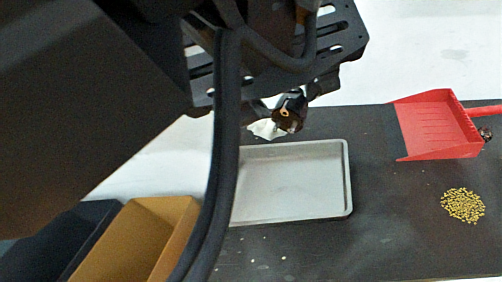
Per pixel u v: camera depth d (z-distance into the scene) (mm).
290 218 394
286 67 83
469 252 392
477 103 689
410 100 681
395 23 540
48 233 892
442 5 517
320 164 524
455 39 577
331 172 508
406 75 644
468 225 426
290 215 438
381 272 372
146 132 53
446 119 633
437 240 407
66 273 743
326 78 196
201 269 68
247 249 399
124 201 1034
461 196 464
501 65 639
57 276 906
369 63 611
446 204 456
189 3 64
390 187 485
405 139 578
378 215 441
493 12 535
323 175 503
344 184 480
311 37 93
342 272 372
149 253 990
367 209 450
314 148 530
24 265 821
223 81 68
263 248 400
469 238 409
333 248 399
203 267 68
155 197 929
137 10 55
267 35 95
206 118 714
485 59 623
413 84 668
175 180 941
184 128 738
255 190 477
